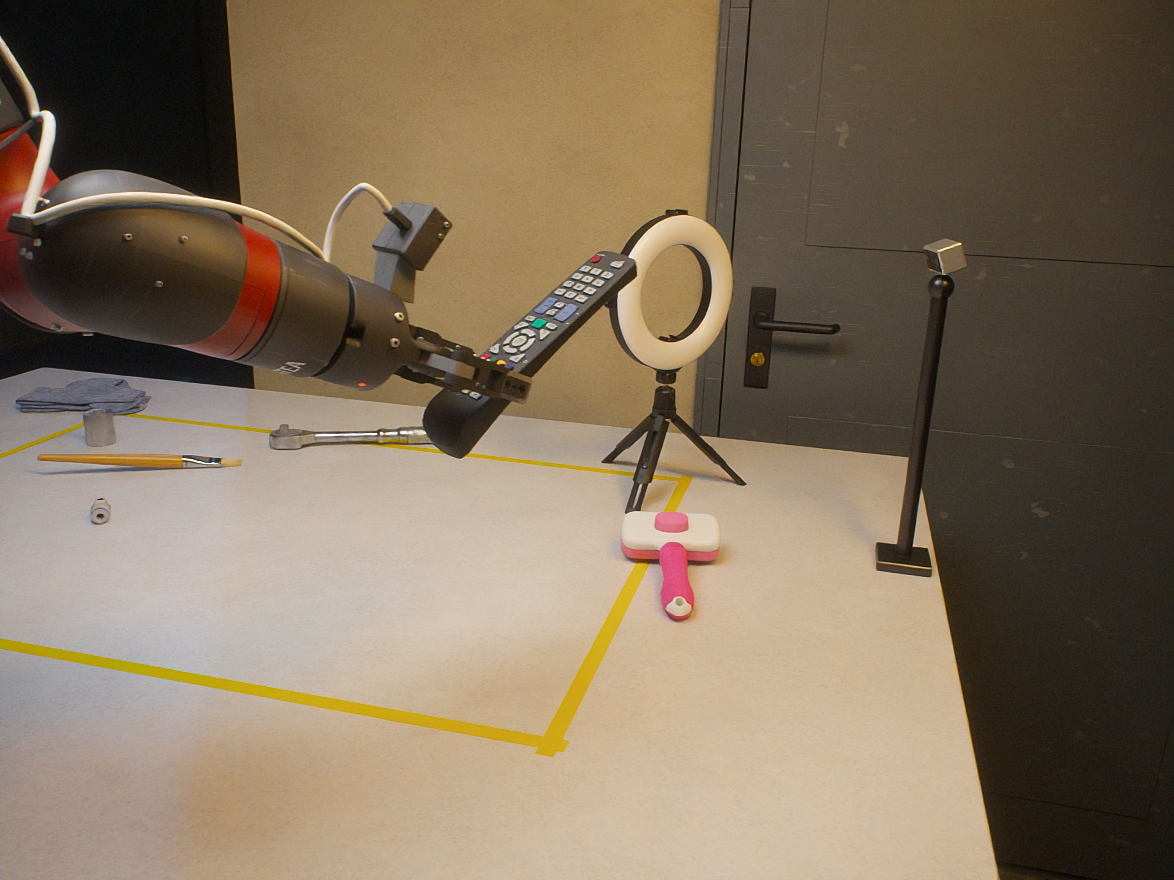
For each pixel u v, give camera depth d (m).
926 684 0.896
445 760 0.767
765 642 0.960
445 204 1.801
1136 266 1.546
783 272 1.680
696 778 0.756
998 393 1.652
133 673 0.872
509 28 1.683
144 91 6.415
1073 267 1.568
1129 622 1.706
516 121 1.726
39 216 0.517
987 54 1.509
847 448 1.738
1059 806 1.838
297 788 0.730
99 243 0.527
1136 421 1.612
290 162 1.850
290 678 0.872
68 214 0.524
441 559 1.118
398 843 0.678
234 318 0.585
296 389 1.988
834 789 0.749
